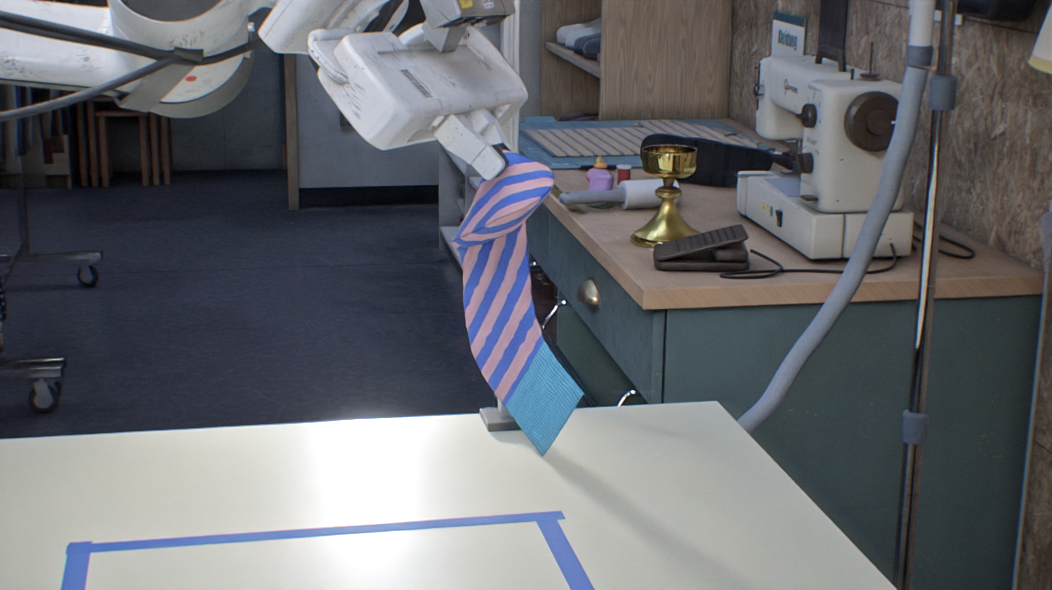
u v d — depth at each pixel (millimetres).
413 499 1730
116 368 4723
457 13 1006
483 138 1050
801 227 2450
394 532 1643
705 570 1561
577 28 4466
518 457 1859
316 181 6966
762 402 2211
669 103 3875
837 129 2374
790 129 2680
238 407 4389
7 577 1528
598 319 2651
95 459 1838
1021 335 2403
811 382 2360
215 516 1679
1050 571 2405
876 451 2411
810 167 2423
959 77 2648
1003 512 2481
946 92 1954
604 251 2500
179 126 7816
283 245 6311
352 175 6987
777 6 3528
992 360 2406
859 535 2445
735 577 1546
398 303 5474
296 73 6825
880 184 2106
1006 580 2515
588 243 2614
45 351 4882
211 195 7276
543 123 3741
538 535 1639
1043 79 2371
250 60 1151
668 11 3814
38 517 1671
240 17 1072
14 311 5322
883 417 2398
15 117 1013
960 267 2411
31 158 4768
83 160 7416
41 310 5338
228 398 4463
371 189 7456
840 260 2447
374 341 5025
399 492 1750
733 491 1763
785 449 2382
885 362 2374
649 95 3860
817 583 1535
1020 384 2426
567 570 1557
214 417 4306
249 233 6515
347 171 6979
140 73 1044
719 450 1889
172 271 5880
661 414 2014
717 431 1954
